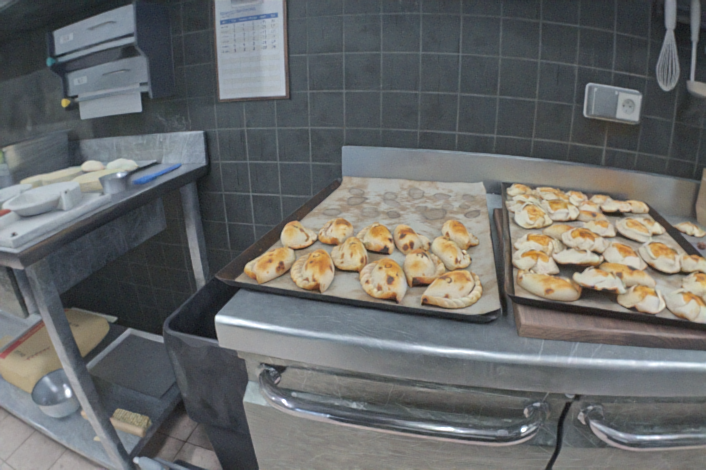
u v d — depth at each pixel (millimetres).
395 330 464
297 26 960
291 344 475
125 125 1211
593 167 891
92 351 1386
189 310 998
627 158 877
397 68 948
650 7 703
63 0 889
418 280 542
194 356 880
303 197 1160
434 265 591
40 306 680
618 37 764
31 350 1181
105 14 910
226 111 1107
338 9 918
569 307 437
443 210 849
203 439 1271
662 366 368
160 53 1014
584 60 815
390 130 1019
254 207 1214
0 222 665
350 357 461
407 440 512
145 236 1062
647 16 716
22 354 1154
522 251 558
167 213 1311
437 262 593
